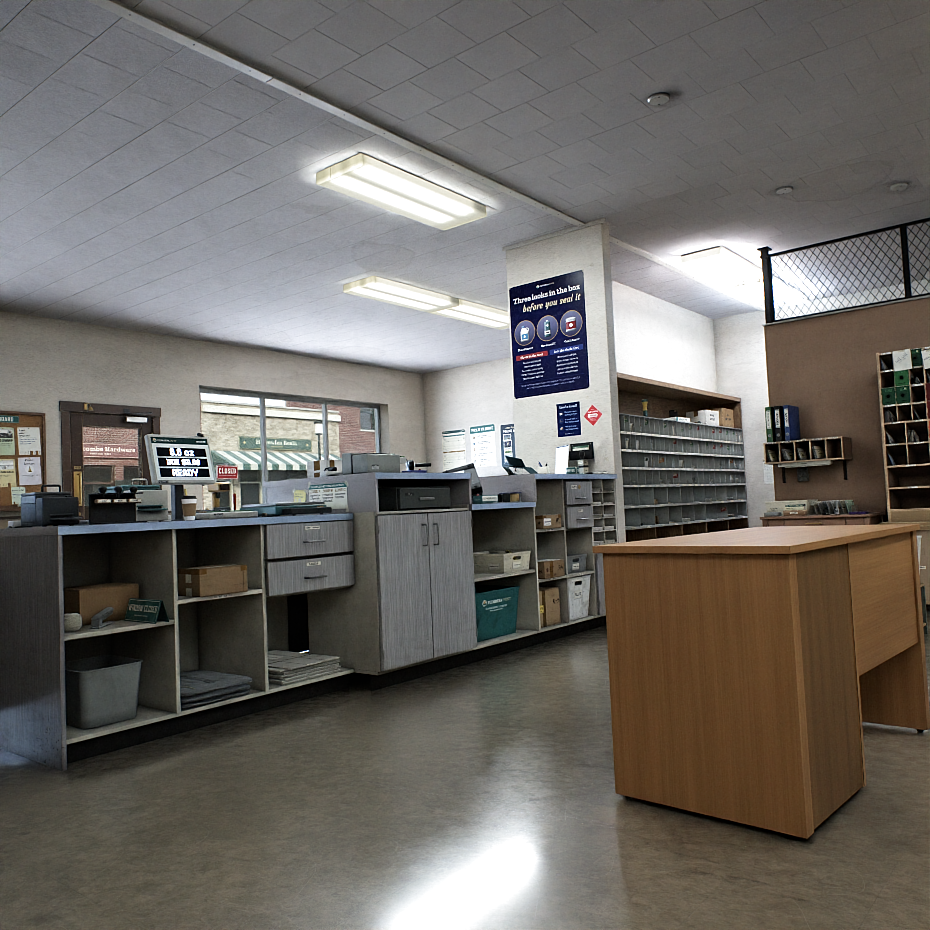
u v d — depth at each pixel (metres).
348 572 4.137
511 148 4.873
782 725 2.125
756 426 9.458
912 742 2.874
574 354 6.288
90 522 3.277
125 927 1.810
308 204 5.609
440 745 3.096
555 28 3.664
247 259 6.746
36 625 3.131
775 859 2.002
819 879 1.889
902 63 4.100
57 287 7.291
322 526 4.025
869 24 3.743
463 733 3.246
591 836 2.190
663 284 8.117
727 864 1.987
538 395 6.495
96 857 2.198
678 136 4.813
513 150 4.901
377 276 7.398
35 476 8.121
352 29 3.602
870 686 3.094
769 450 6.797
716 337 9.774
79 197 5.313
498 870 2.010
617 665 2.465
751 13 3.616
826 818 2.200
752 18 3.655
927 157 5.283
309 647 4.396
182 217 5.745
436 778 2.718
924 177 5.619
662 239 6.707
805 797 2.091
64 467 8.348
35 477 8.120
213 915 1.847
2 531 3.340
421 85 4.102
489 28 3.641
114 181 5.089
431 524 4.398
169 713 3.384
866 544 2.622
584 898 1.849
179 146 4.652
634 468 7.367
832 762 2.261
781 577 2.130
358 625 4.157
